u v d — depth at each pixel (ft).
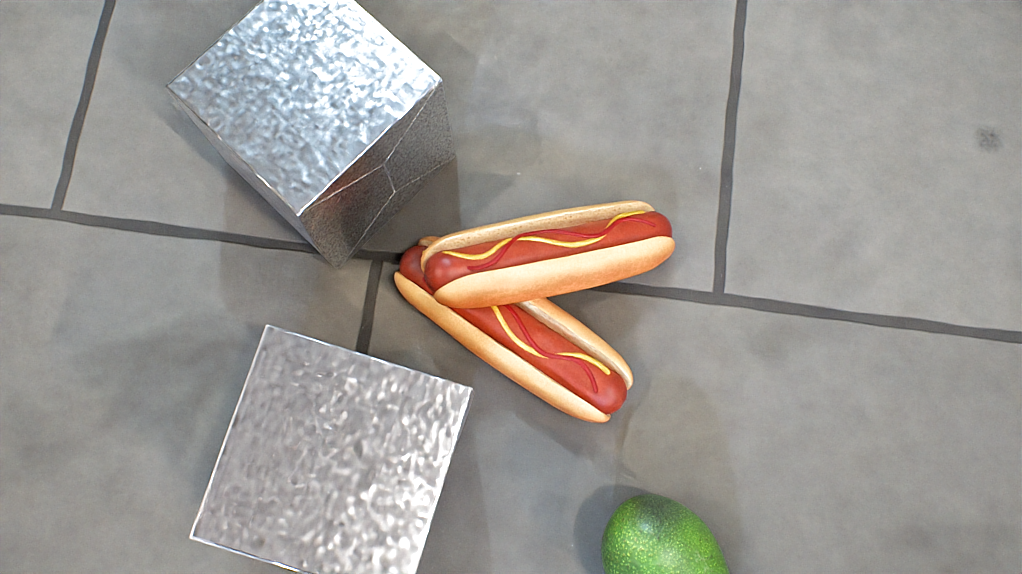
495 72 1.916
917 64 1.899
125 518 1.721
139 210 1.863
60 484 1.738
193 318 1.807
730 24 1.930
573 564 1.683
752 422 1.736
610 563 1.538
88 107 1.918
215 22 1.958
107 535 1.714
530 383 1.682
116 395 1.775
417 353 1.781
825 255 1.809
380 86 1.554
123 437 1.756
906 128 1.867
